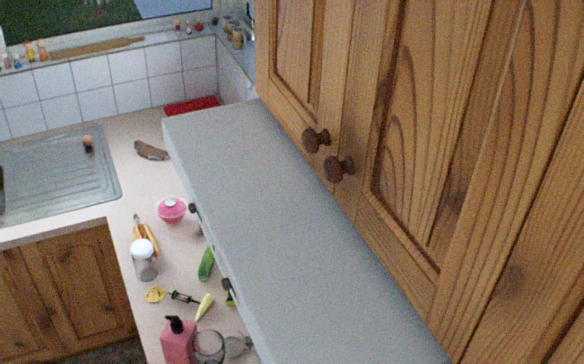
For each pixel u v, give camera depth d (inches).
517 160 16.51
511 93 16.03
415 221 23.10
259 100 38.98
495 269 18.76
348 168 27.30
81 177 82.77
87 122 93.45
